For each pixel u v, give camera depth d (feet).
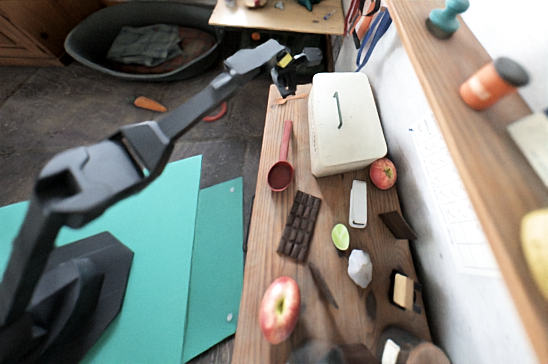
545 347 0.518
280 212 1.757
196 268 3.006
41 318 1.137
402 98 2.285
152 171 1.023
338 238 1.692
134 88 4.421
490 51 1.355
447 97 0.997
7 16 3.394
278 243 1.629
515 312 0.582
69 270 1.260
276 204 1.785
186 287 1.492
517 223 0.695
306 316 1.427
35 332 1.073
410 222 1.965
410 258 1.775
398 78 2.401
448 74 1.111
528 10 1.162
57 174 0.878
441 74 1.096
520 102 1.110
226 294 2.921
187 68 4.492
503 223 0.684
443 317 1.515
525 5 1.180
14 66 4.124
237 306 2.878
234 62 1.438
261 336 1.328
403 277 1.405
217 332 2.702
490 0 1.388
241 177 3.847
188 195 1.817
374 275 1.649
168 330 1.361
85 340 1.253
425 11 1.510
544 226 0.631
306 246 1.651
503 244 0.643
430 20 1.338
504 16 1.288
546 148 0.819
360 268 1.529
